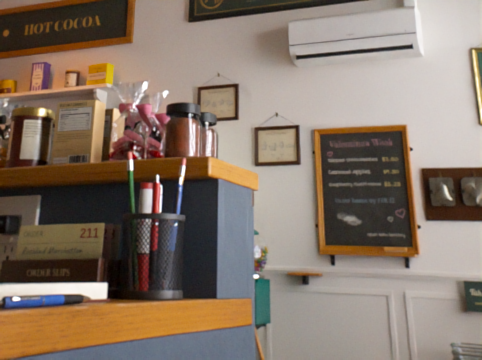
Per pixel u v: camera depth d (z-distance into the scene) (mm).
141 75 5601
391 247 4448
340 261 4596
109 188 1116
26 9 6226
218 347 983
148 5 5788
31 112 1211
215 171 1043
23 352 639
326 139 4863
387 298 4431
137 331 806
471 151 4505
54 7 6135
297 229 4758
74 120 1187
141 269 958
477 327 4215
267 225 4843
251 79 5224
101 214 1107
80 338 712
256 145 5035
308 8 5229
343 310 4504
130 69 5659
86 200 1125
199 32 5522
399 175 4613
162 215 943
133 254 946
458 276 4310
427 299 4349
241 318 1063
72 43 5921
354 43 4801
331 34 4878
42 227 1001
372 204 4620
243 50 5325
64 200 1140
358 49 4804
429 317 4318
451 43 4757
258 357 3246
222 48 5399
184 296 1016
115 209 1100
